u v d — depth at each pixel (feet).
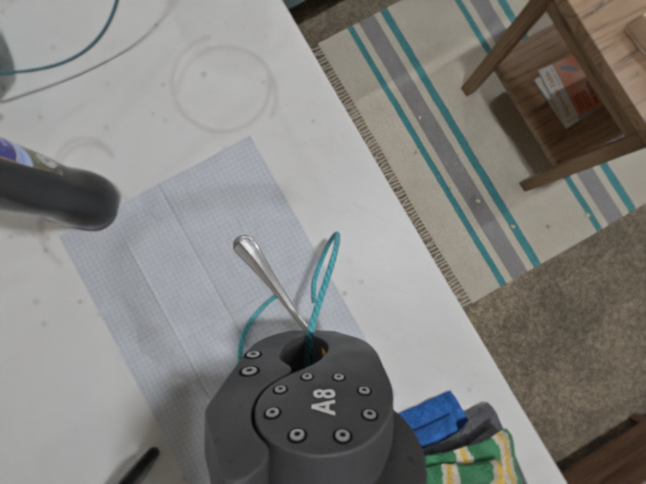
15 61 0.843
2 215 0.815
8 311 0.799
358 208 0.843
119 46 0.854
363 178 0.849
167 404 0.792
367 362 0.364
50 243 0.814
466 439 0.737
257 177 0.838
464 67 3.498
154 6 0.865
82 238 0.814
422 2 3.535
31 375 0.790
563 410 3.288
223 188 0.834
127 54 0.854
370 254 0.836
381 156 3.409
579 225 3.412
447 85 3.478
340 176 0.848
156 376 0.796
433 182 3.398
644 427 3.067
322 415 0.252
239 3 0.873
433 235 3.360
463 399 0.817
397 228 0.843
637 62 2.042
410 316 0.828
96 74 0.847
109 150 0.834
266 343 0.434
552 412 3.283
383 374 0.332
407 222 0.845
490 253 3.363
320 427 0.235
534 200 3.417
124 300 0.807
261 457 0.202
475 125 3.456
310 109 0.858
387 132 3.422
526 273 3.376
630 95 2.026
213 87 0.854
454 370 0.821
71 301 0.805
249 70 0.861
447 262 3.352
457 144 3.435
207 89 0.854
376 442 0.227
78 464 0.779
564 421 3.281
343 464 0.208
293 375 0.326
